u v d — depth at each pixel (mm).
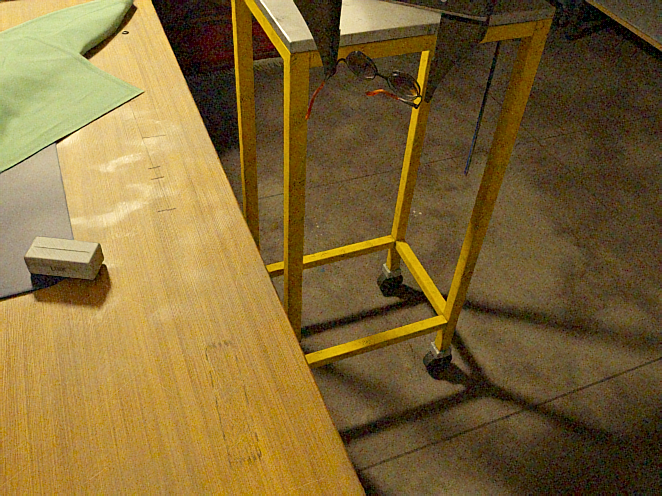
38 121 653
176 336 470
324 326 1611
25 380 436
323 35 518
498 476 1344
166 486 388
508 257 1825
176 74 739
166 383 441
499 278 1763
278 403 434
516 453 1384
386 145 2189
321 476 398
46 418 416
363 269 1761
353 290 1703
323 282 1718
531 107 2421
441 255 1816
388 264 1636
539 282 1760
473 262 1253
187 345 465
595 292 1744
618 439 1420
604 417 1460
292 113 837
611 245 1885
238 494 387
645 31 2464
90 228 547
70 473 390
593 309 1698
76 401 427
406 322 1634
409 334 1357
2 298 486
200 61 2530
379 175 2067
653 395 1510
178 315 484
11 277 500
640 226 1955
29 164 603
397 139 2218
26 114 661
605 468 1368
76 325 472
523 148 2221
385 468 1345
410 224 1904
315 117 2290
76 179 594
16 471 389
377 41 812
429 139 2229
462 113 2363
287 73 803
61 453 399
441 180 2065
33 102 678
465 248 1235
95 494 382
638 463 1379
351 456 1361
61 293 494
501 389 1502
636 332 1648
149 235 545
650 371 1560
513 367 1550
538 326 1647
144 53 771
